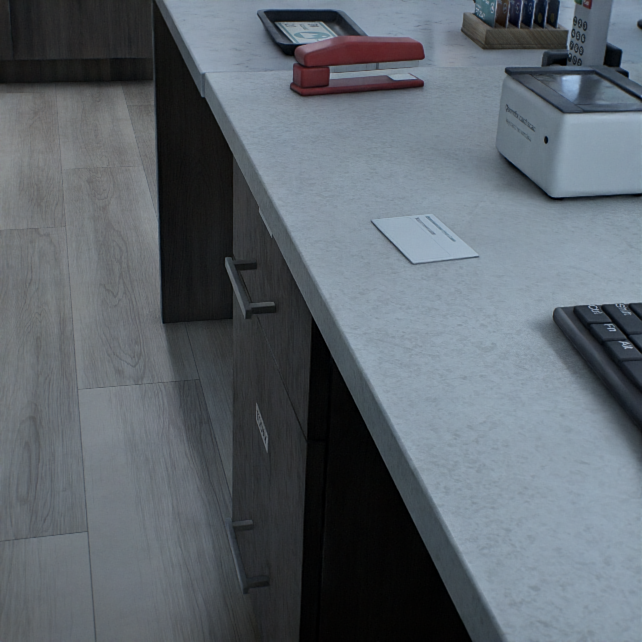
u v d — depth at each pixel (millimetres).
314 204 896
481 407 625
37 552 1622
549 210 905
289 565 1111
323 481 1006
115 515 1707
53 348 2170
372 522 1040
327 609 1078
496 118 1133
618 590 490
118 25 3756
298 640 1092
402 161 1000
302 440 1000
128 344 2196
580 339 678
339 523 1031
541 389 645
